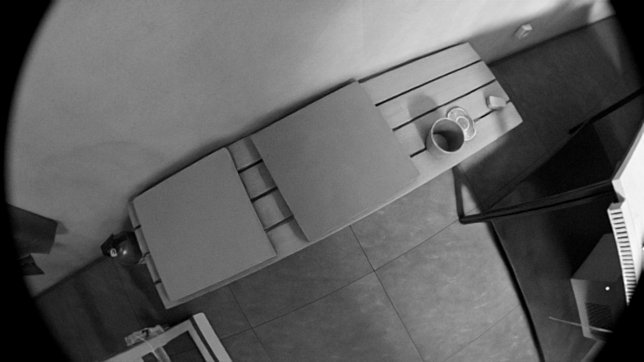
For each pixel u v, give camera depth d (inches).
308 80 30.61
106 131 19.18
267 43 21.68
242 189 30.69
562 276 37.65
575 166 42.58
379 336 44.08
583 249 38.72
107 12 10.61
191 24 15.64
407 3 24.50
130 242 33.89
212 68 20.93
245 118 31.32
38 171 16.00
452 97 35.51
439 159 33.49
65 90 12.69
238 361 42.25
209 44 18.32
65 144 16.55
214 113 27.04
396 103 35.05
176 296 27.60
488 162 51.66
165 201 30.12
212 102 25.18
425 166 33.25
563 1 37.67
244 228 29.71
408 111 34.84
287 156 31.60
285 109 34.31
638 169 14.34
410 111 34.84
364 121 32.70
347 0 20.92
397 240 48.11
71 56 11.08
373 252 47.60
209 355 40.60
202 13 15.32
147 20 13.12
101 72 13.98
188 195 30.36
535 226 39.88
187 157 31.99
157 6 12.69
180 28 15.38
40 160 15.34
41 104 11.72
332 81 33.46
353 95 33.44
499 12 33.74
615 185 14.76
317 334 44.07
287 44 23.08
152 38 14.64
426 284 46.32
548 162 42.58
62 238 28.60
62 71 11.35
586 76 59.01
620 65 62.63
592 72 59.73
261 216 31.60
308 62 27.30
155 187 30.47
